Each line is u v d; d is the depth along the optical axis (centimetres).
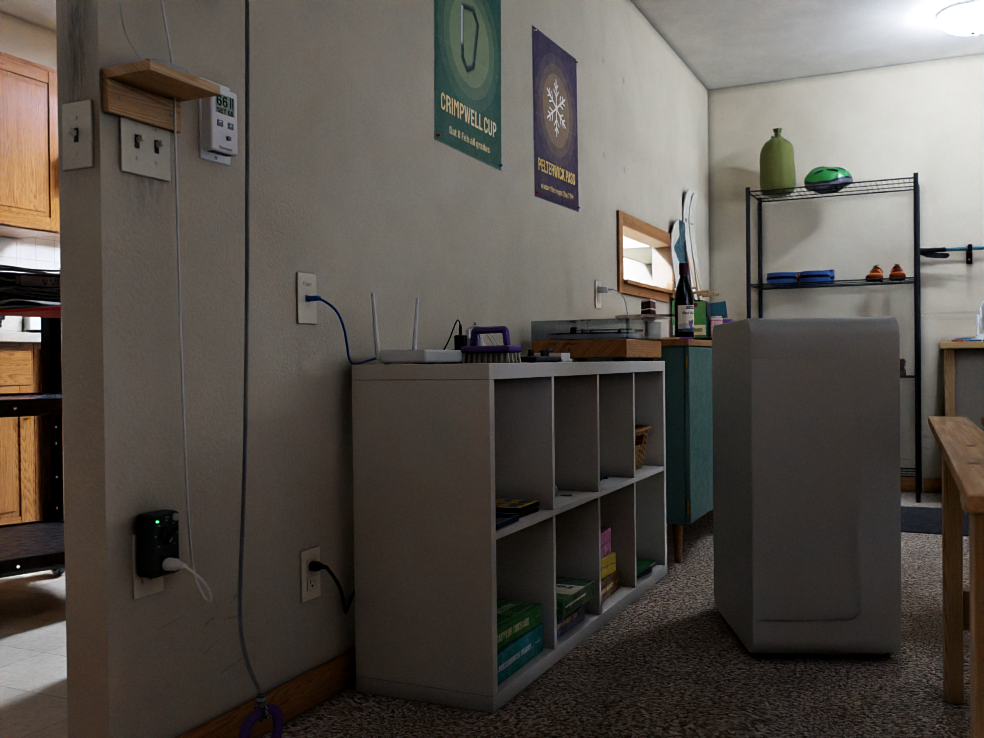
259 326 197.1
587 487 274.1
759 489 238.8
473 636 208.9
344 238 225.6
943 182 531.6
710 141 586.7
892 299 543.7
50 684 229.1
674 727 198.0
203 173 182.3
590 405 273.3
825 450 238.0
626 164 431.7
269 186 200.3
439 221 268.8
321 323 216.9
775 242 570.9
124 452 164.1
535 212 333.2
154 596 170.2
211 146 180.7
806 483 238.3
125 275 164.6
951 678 209.6
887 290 544.8
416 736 194.9
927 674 229.3
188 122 178.7
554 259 349.5
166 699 172.7
